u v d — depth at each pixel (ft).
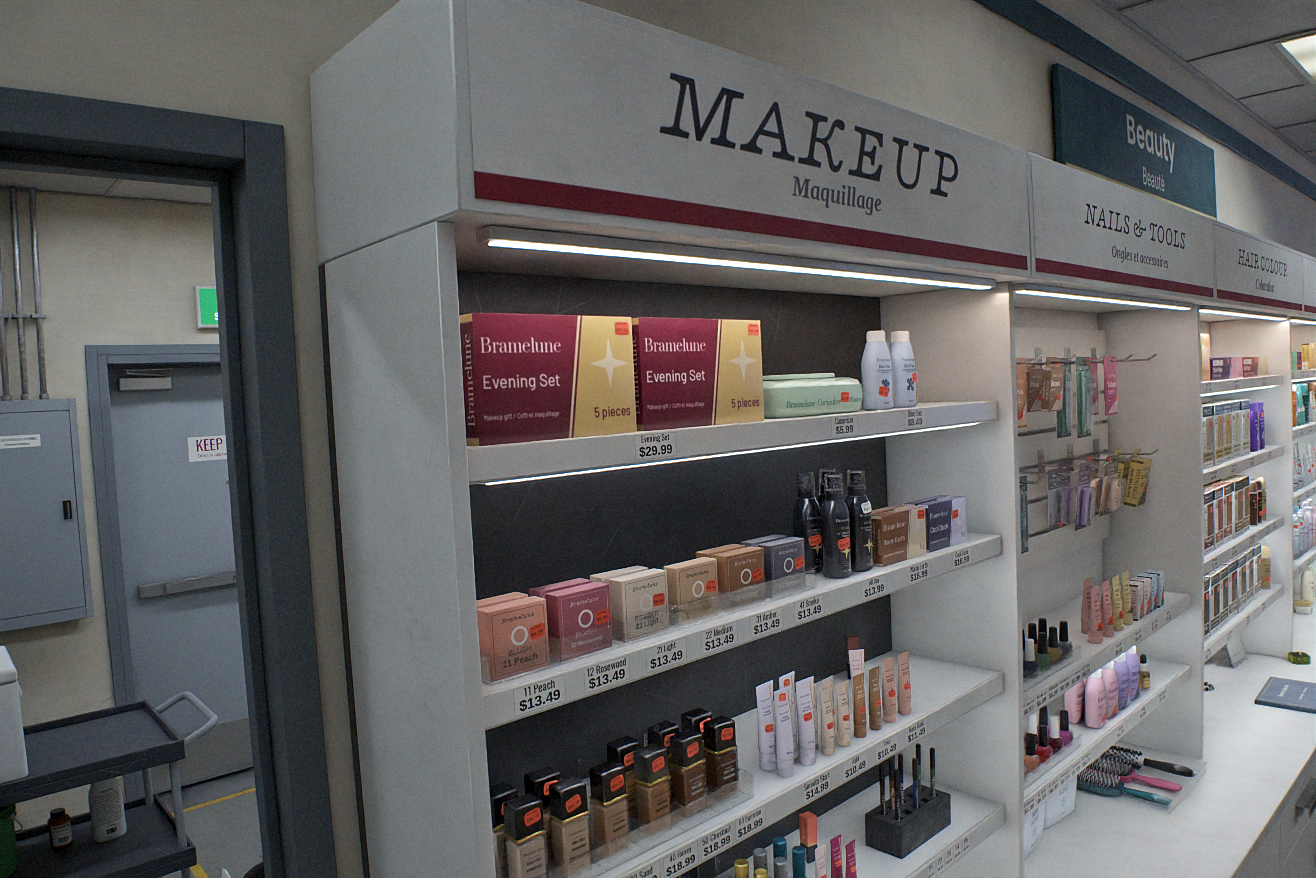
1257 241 7.562
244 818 12.776
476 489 3.321
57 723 8.786
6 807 8.064
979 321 4.679
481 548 3.336
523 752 3.462
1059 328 6.807
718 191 2.883
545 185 2.419
